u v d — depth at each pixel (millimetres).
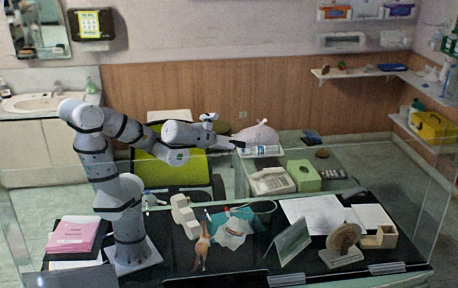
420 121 3487
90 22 3314
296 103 4078
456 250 2985
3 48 3443
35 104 3545
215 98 3929
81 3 3355
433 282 2728
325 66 3735
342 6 3595
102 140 1562
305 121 4195
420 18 3786
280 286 1778
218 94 3913
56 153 3497
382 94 4166
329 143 4370
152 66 3688
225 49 3712
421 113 3589
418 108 3661
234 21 3600
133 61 3649
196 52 3688
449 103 3105
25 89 3618
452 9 3367
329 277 1820
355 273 1840
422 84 3416
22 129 3348
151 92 3809
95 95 3617
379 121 4321
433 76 3513
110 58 3608
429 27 3672
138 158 2767
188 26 3566
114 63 3634
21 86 3600
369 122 4310
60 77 3608
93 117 1497
